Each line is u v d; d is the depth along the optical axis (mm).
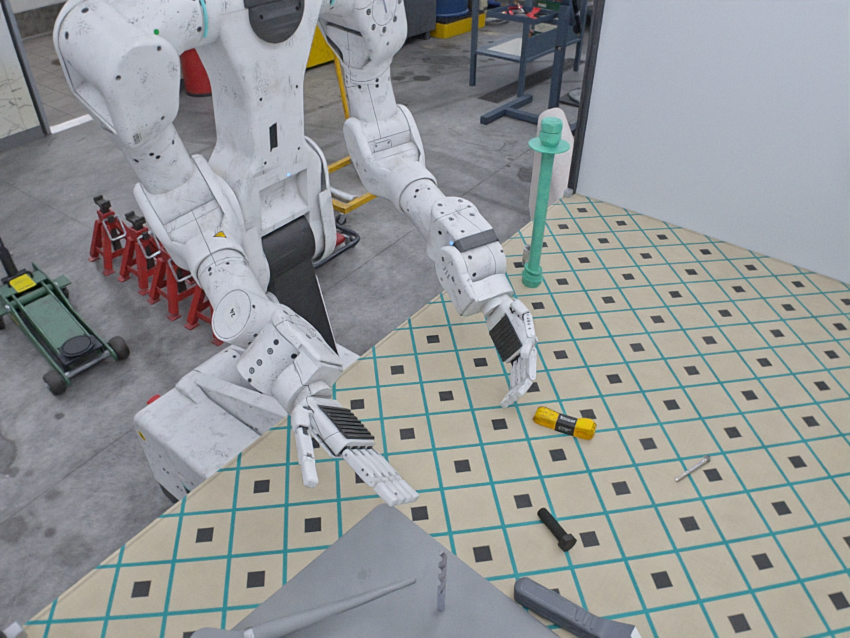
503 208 3059
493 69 4881
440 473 911
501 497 878
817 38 1106
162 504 1709
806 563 784
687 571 782
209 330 2316
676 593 758
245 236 1023
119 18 727
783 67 1169
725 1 1174
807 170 1237
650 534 827
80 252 2752
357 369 1087
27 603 1461
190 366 2159
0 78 3514
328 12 985
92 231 2899
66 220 2987
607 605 748
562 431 970
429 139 3741
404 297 2479
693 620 729
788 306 1231
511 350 997
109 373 2128
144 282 2485
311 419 744
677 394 1037
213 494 879
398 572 782
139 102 762
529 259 1251
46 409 1988
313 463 656
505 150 3616
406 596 757
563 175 1994
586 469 916
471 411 1009
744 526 832
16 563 1547
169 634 716
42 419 1953
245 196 993
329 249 1210
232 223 969
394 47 1083
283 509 861
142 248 2446
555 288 1278
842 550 796
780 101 1205
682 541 817
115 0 744
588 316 1205
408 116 1188
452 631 721
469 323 1188
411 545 813
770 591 755
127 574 776
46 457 1830
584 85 1430
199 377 1560
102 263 2679
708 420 990
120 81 717
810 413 998
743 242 1401
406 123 1188
